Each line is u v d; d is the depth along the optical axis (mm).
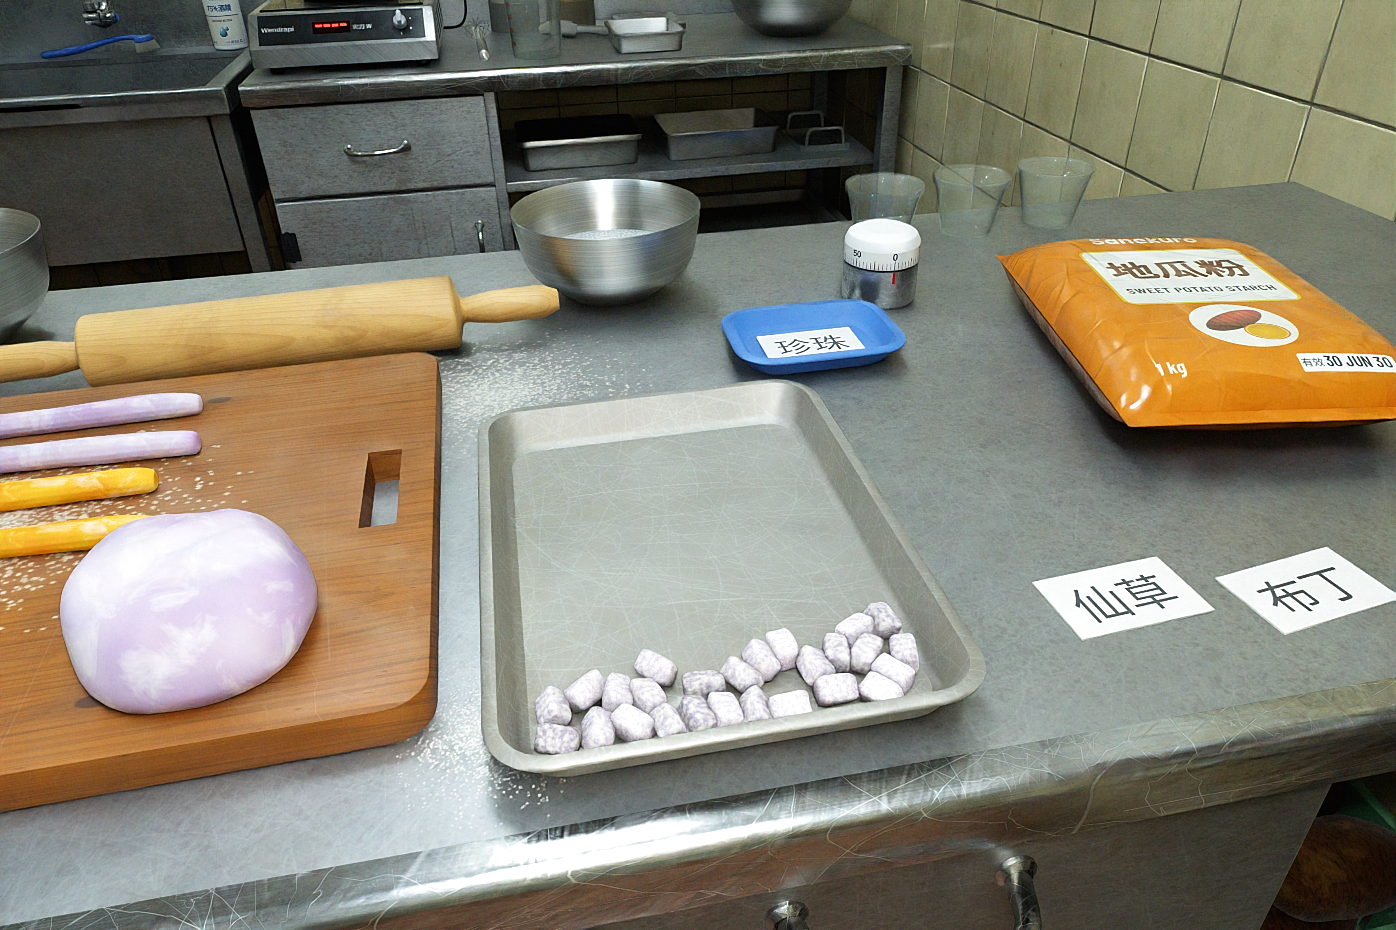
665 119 2330
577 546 542
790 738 418
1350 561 517
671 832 385
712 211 2530
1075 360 666
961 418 654
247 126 2114
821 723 399
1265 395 595
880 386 695
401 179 1967
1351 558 519
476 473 610
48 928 356
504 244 2099
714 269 893
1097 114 1450
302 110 1865
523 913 378
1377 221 962
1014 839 417
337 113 1880
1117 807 419
